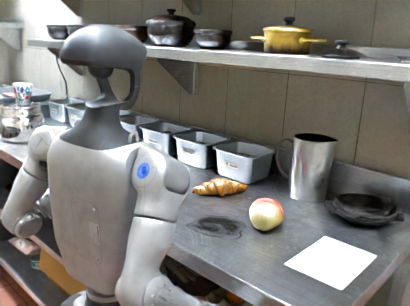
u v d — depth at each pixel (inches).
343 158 47.80
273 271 31.55
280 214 37.50
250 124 56.55
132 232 23.77
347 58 36.68
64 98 85.70
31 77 102.88
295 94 50.80
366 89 44.50
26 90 65.58
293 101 51.17
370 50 42.99
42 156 30.30
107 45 24.73
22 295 77.84
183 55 48.61
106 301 30.24
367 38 43.43
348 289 29.40
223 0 56.16
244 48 54.49
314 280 30.49
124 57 25.58
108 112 26.89
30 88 66.24
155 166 23.89
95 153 25.65
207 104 61.65
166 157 24.65
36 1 94.37
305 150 43.64
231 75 57.43
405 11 40.13
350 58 36.71
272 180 51.78
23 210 31.87
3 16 109.33
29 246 78.46
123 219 25.96
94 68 26.18
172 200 24.04
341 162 47.36
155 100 70.15
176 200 24.31
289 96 51.45
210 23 58.50
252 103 55.69
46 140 30.15
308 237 37.17
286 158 52.16
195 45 60.67
